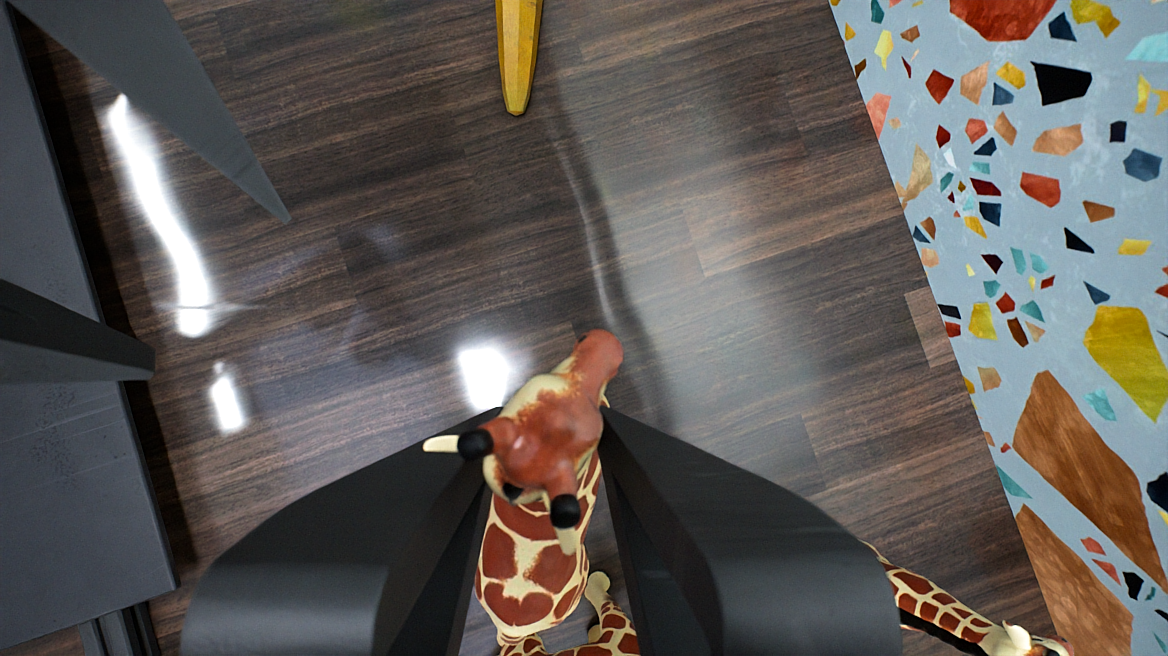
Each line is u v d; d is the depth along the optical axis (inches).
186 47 3.43
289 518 3.17
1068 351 11.29
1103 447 11.23
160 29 3.31
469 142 13.94
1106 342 10.50
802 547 2.90
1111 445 11.05
